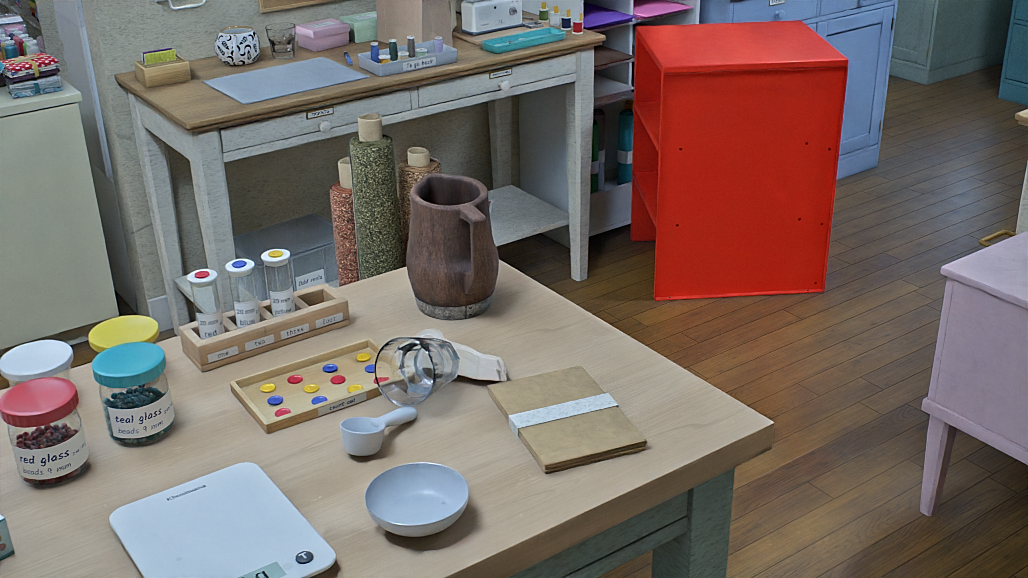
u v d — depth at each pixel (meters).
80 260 3.346
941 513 2.665
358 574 1.165
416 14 3.261
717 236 3.576
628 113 4.071
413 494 1.270
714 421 1.398
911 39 5.621
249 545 1.181
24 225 3.217
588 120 3.543
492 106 3.892
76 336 3.474
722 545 1.477
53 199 3.238
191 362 1.553
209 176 2.889
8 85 3.148
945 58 5.624
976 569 2.490
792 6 4.034
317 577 1.162
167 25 3.228
